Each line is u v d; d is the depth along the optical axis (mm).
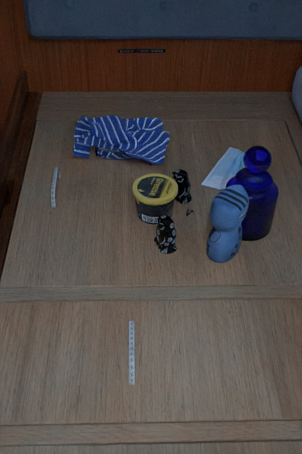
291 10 1478
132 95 1653
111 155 1387
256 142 1481
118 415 898
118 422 891
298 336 1019
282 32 1526
